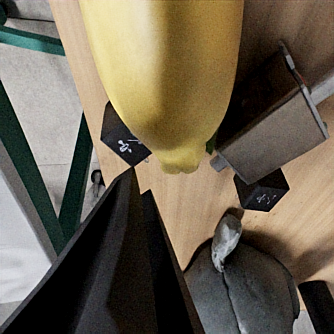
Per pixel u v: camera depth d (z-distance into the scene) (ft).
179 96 0.226
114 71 0.229
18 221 0.766
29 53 2.829
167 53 0.204
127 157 0.434
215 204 0.756
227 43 0.226
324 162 0.648
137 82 0.222
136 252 0.174
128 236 0.174
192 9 0.192
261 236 0.944
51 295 0.198
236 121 0.424
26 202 0.747
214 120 0.269
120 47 0.211
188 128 0.253
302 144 0.439
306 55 0.435
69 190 1.480
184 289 0.246
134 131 0.287
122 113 0.271
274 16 0.384
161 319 0.231
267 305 0.756
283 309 0.793
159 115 0.239
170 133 0.255
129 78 0.224
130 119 0.264
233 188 0.701
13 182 0.668
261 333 0.730
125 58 0.214
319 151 0.616
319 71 0.460
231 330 0.745
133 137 0.402
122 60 0.217
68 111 3.375
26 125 3.499
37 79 3.039
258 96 0.408
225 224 0.741
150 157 0.577
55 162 4.053
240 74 0.444
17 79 3.032
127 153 0.427
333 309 1.270
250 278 0.781
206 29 0.204
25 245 0.874
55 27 2.657
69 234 1.331
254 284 0.774
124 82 0.230
